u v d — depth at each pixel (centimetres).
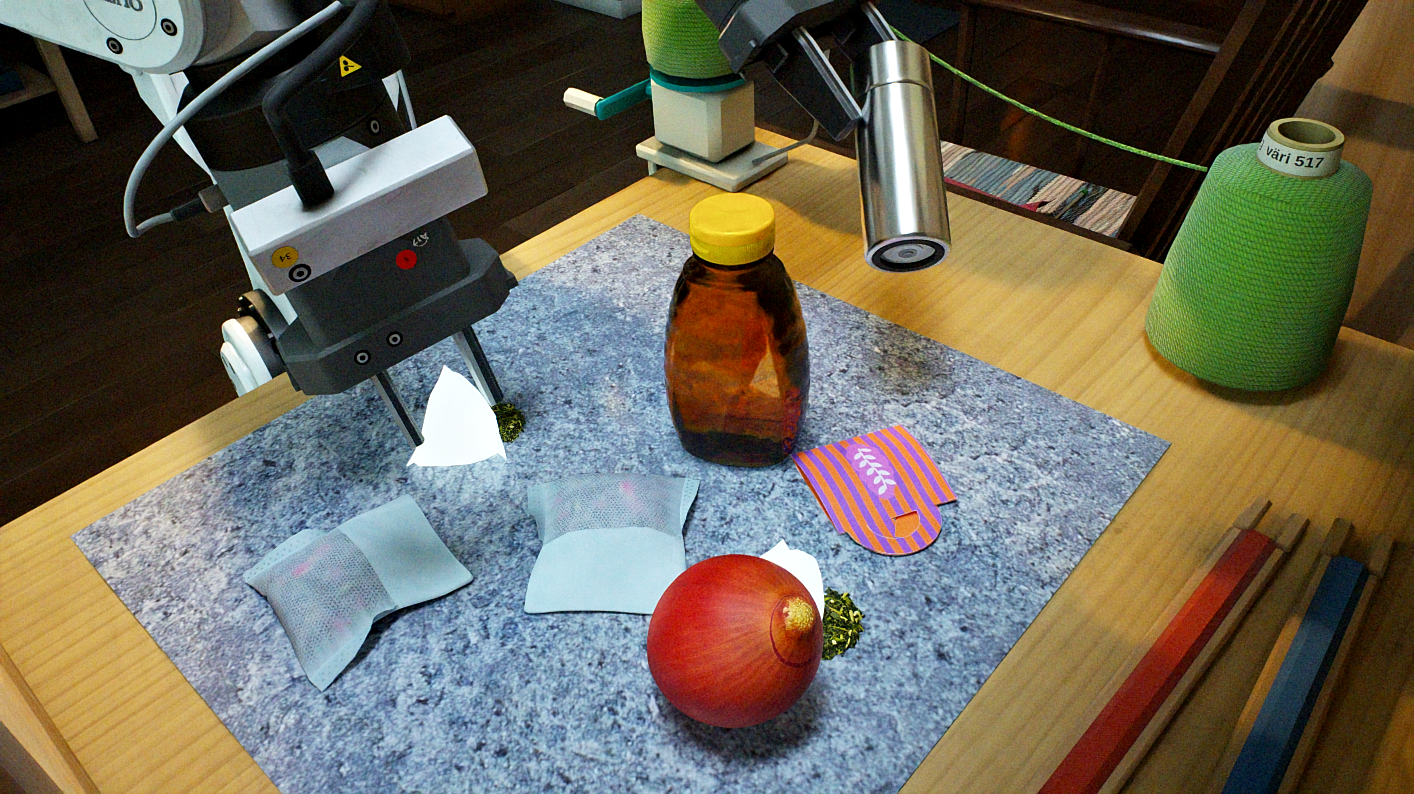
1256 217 52.1
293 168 34.8
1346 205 50.8
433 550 51.1
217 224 233.3
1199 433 55.9
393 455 57.5
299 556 49.4
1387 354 60.5
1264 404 57.5
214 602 49.7
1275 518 50.8
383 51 41.9
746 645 38.3
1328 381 58.8
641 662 45.8
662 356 63.5
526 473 55.8
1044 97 265.9
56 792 26.4
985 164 139.8
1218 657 44.6
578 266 72.2
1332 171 51.7
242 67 38.0
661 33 74.3
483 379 55.6
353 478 56.1
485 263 51.9
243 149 42.5
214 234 229.7
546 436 58.1
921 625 46.7
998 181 135.9
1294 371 55.9
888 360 62.1
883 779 40.9
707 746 42.4
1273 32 71.7
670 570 49.0
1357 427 55.7
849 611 47.1
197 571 51.3
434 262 49.9
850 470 53.7
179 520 54.2
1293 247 51.8
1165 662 43.1
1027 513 51.8
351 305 48.8
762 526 51.9
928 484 53.1
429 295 50.5
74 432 176.9
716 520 52.4
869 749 41.9
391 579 48.5
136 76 68.2
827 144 103.4
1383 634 45.1
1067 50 290.2
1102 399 58.5
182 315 204.3
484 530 52.6
